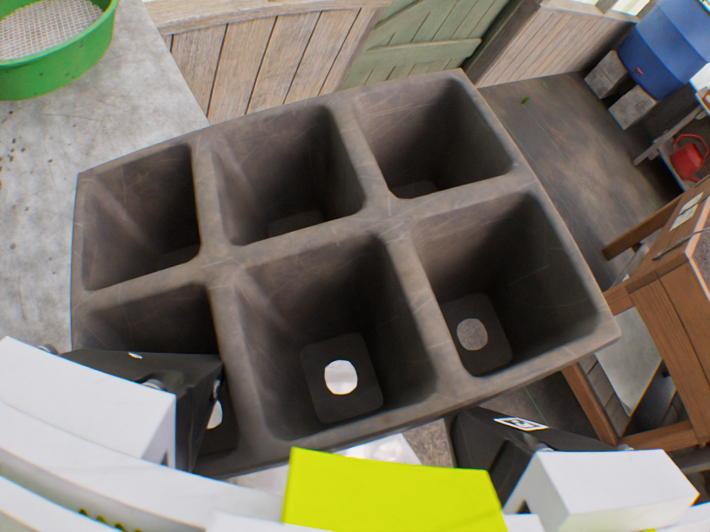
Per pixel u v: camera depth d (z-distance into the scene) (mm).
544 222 155
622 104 2803
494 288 197
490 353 188
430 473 57
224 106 1248
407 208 156
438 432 1345
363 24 1254
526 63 2290
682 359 1007
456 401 123
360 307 184
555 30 2051
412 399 142
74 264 151
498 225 171
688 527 70
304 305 173
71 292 145
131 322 152
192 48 958
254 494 58
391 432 122
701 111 2106
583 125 2594
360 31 1281
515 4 1758
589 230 2104
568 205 2115
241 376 129
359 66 1654
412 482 55
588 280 139
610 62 2735
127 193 187
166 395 77
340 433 120
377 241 152
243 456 117
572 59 2665
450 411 123
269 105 1384
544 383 1581
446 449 1328
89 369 76
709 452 1051
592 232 2108
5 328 278
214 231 154
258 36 1059
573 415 1569
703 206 1138
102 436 60
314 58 1287
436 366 129
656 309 1045
